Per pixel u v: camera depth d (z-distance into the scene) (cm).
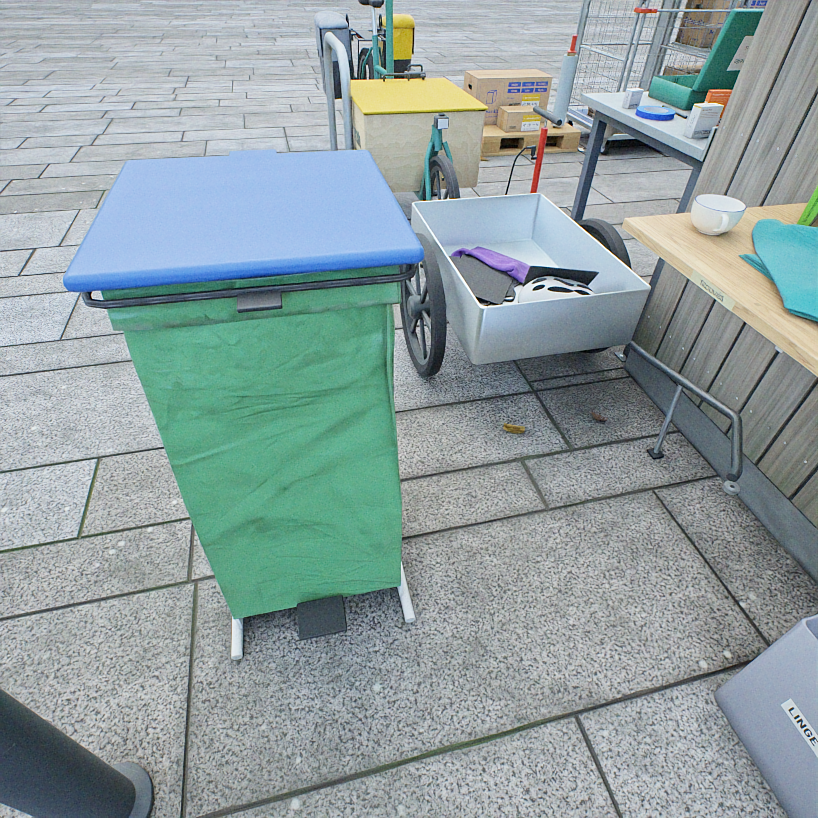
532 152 248.6
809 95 116.0
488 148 385.5
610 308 150.7
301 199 70.8
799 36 116.2
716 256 96.2
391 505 96.4
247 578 102.0
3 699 62.9
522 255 206.0
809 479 130.2
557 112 390.4
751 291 86.7
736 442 122.3
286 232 62.8
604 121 194.3
